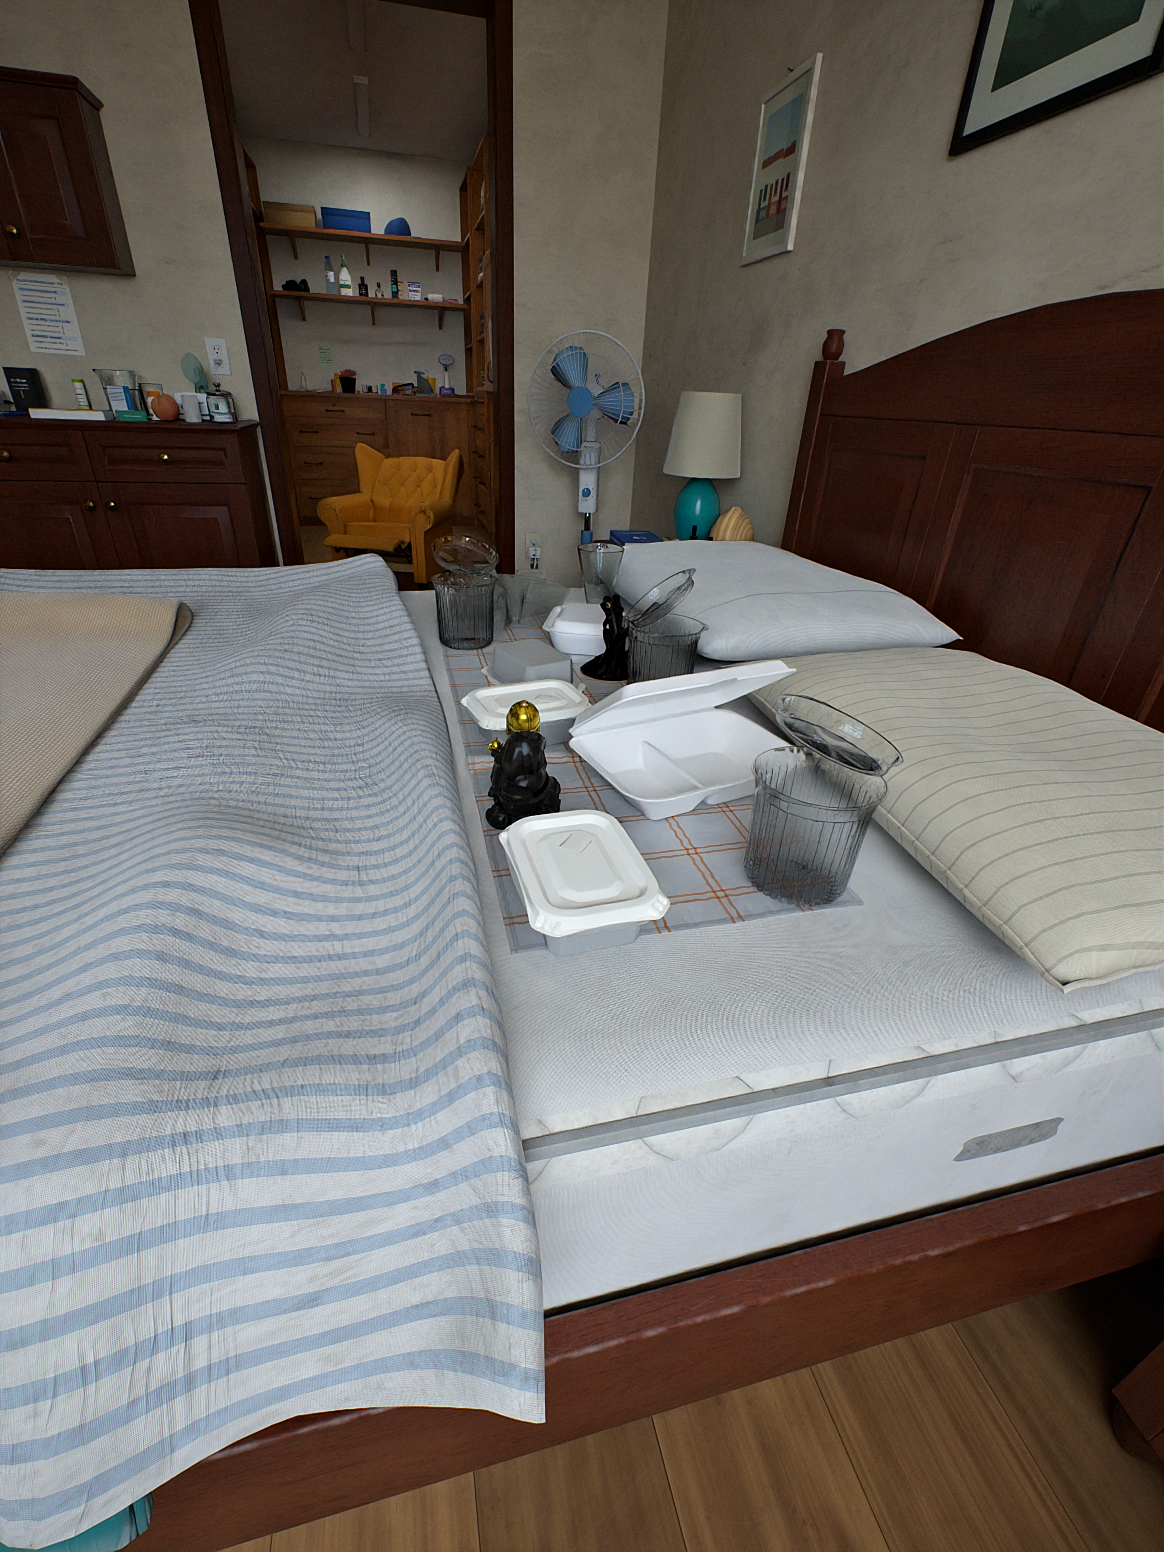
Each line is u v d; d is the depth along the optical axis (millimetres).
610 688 1085
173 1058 421
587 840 617
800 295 1718
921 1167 544
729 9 1927
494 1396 329
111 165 2168
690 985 537
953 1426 730
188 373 2471
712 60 2043
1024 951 515
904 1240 552
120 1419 329
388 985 513
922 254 1327
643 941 582
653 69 2365
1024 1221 569
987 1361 781
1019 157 1113
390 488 3850
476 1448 516
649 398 2755
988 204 1176
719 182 2064
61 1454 312
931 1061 493
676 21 2248
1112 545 971
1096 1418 740
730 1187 486
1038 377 1049
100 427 2134
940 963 567
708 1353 533
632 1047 479
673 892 641
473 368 4908
